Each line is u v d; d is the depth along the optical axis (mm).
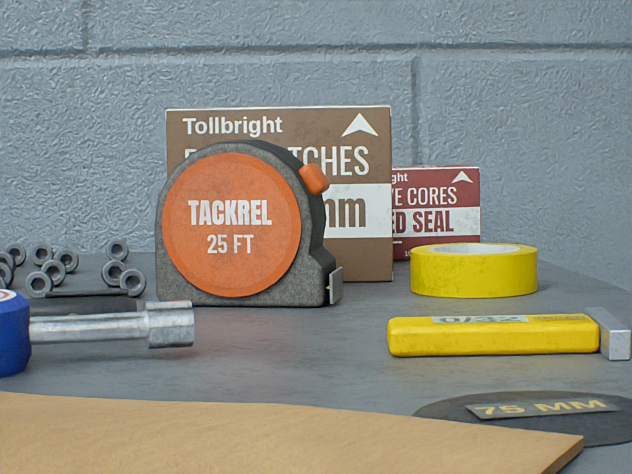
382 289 702
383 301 662
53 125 891
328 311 635
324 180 652
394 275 754
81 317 518
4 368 493
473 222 822
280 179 638
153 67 898
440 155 933
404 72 924
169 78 900
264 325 600
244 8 904
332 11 913
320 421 386
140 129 900
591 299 655
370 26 918
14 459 320
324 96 917
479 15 928
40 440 330
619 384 466
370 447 358
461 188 819
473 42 929
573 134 946
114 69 894
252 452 348
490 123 936
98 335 518
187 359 525
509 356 520
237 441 355
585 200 951
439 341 520
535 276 682
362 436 370
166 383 482
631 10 945
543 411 415
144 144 902
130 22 893
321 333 578
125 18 892
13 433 329
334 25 914
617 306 633
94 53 891
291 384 478
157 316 520
